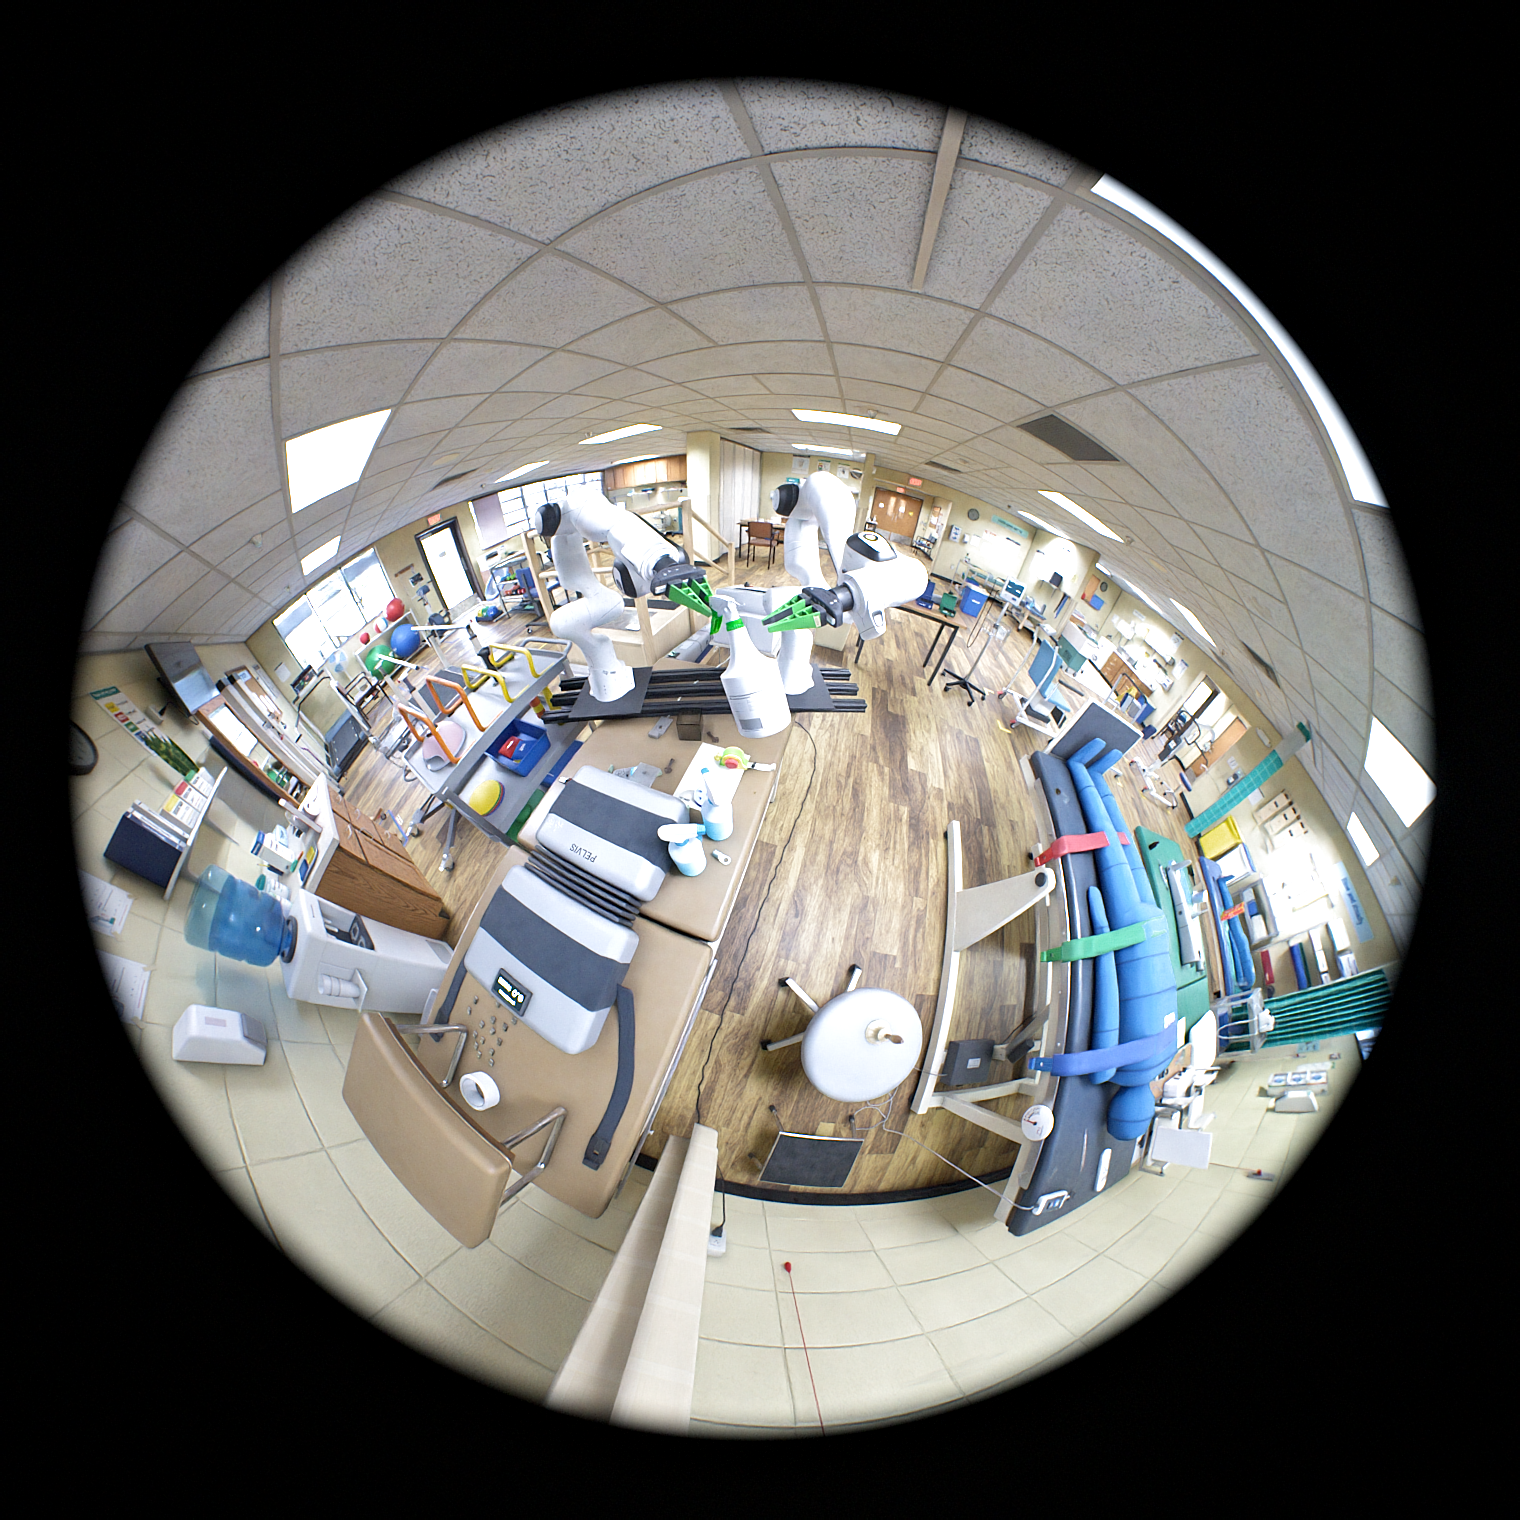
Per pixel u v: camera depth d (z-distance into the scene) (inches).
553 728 51.48
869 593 16.80
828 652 109.70
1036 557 154.79
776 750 37.83
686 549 65.12
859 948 47.04
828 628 104.89
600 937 18.74
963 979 40.65
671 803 26.83
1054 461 28.49
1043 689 74.97
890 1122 23.15
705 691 43.04
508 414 28.13
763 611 48.05
